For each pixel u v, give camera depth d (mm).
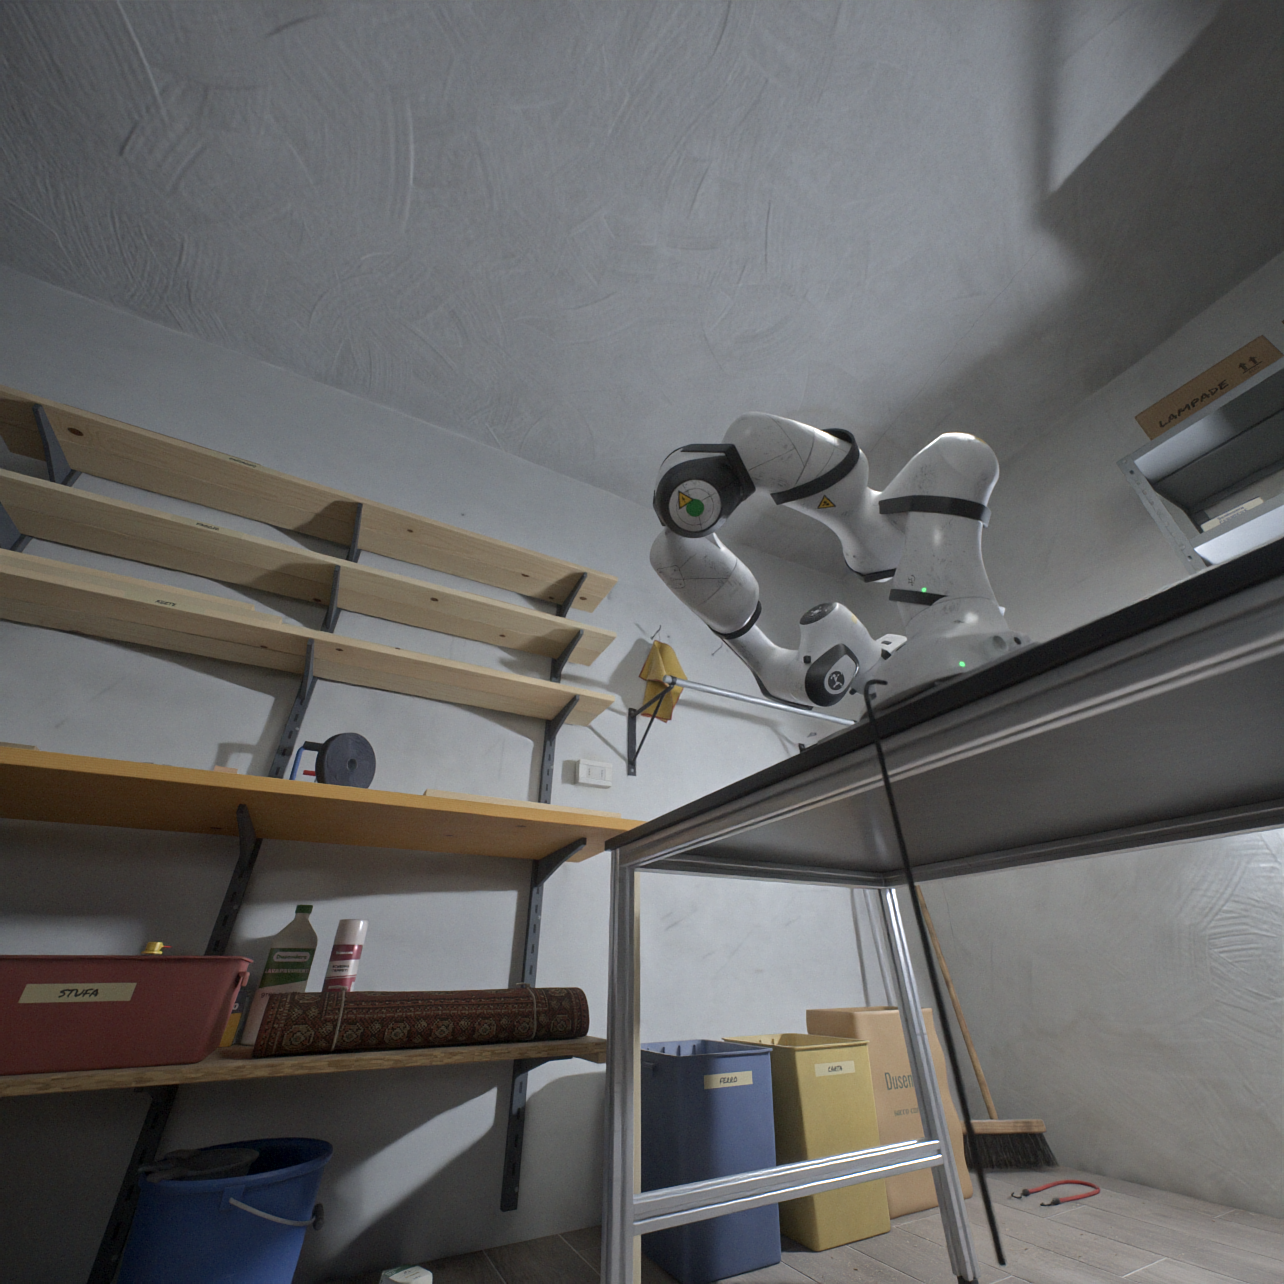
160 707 1398
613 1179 833
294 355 2010
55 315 1741
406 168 1562
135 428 1436
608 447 2365
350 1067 916
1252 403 1460
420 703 1712
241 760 1426
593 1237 1264
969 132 1487
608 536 2449
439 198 1620
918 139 1498
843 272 1777
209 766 1388
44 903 1149
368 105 1446
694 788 2042
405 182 1589
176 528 1397
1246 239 1717
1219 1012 1478
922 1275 1086
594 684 2049
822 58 1366
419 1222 1189
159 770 961
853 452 733
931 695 548
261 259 1739
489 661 1890
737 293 1841
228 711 1463
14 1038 800
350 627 1720
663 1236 1135
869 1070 1415
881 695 596
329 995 1028
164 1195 823
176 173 1550
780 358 2023
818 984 1905
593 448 2371
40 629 1357
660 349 2005
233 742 1436
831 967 1961
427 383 2117
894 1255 1164
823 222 1661
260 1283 825
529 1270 1124
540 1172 1323
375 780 1551
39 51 1343
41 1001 827
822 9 1296
